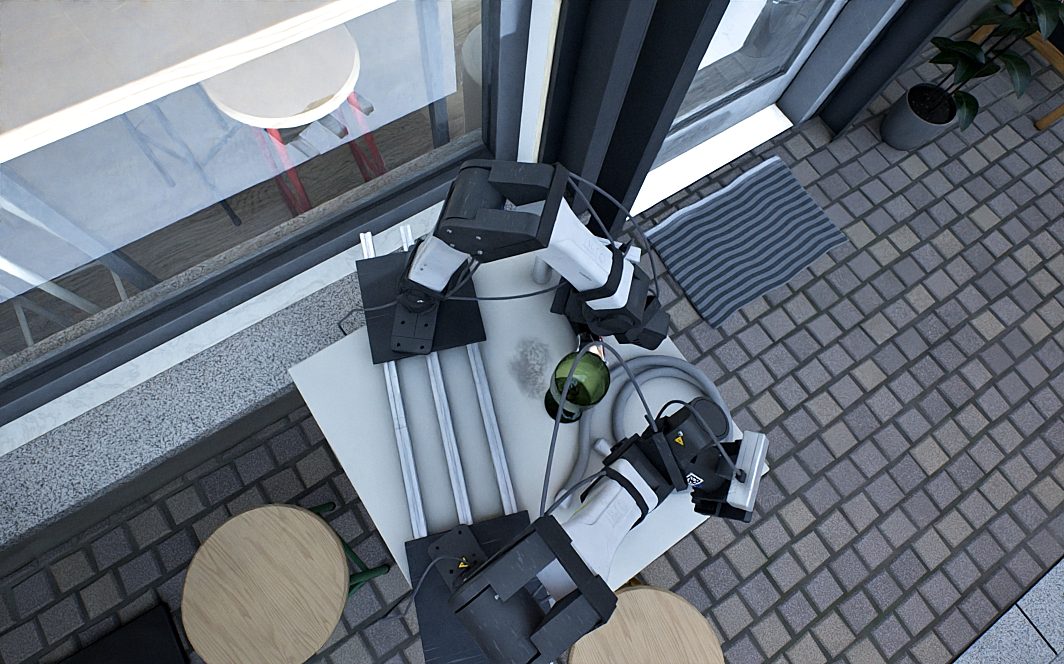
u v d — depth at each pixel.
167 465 1.481
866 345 1.878
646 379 0.999
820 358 1.855
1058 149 2.205
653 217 1.981
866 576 1.650
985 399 1.849
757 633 1.578
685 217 1.973
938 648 1.600
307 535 1.162
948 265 2.000
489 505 0.928
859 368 1.850
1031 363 1.902
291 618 1.112
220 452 1.618
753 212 2.002
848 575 1.644
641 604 1.165
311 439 1.658
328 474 1.634
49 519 1.010
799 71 2.003
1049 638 1.628
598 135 0.993
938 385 1.854
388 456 0.941
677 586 1.607
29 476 1.021
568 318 1.021
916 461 1.771
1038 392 1.870
